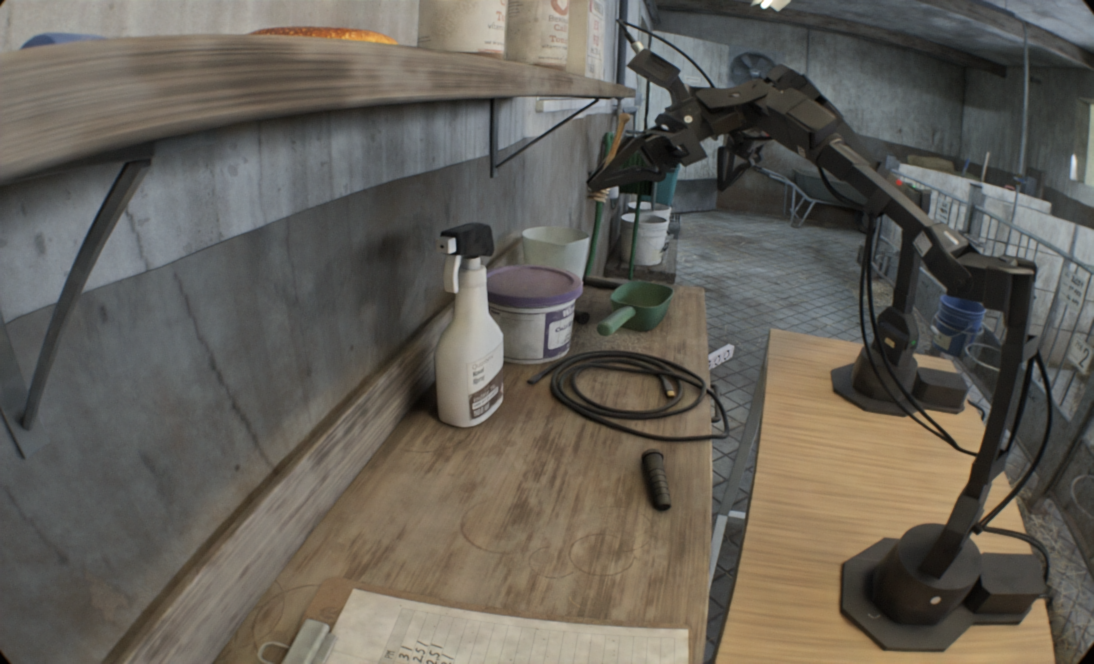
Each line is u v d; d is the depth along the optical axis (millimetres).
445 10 422
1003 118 4049
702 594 466
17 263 209
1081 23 1595
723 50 5201
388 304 698
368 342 660
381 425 667
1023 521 1467
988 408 2247
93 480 273
